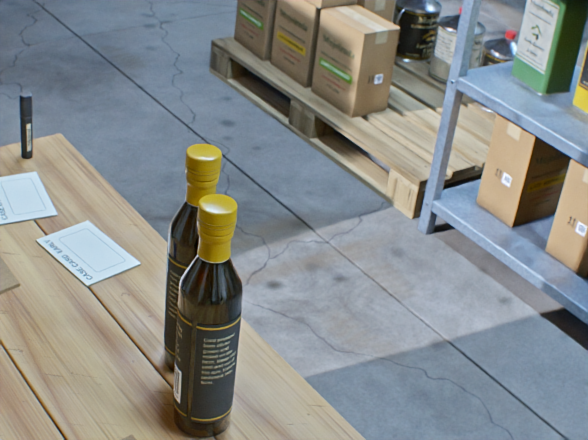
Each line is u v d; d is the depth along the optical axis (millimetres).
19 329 1136
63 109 3368
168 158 3146
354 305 2583
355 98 3182
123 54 3820
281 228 2864
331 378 2326
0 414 1013
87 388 1065
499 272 2785
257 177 3101
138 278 1249
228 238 904
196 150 977
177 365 983
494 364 2428
